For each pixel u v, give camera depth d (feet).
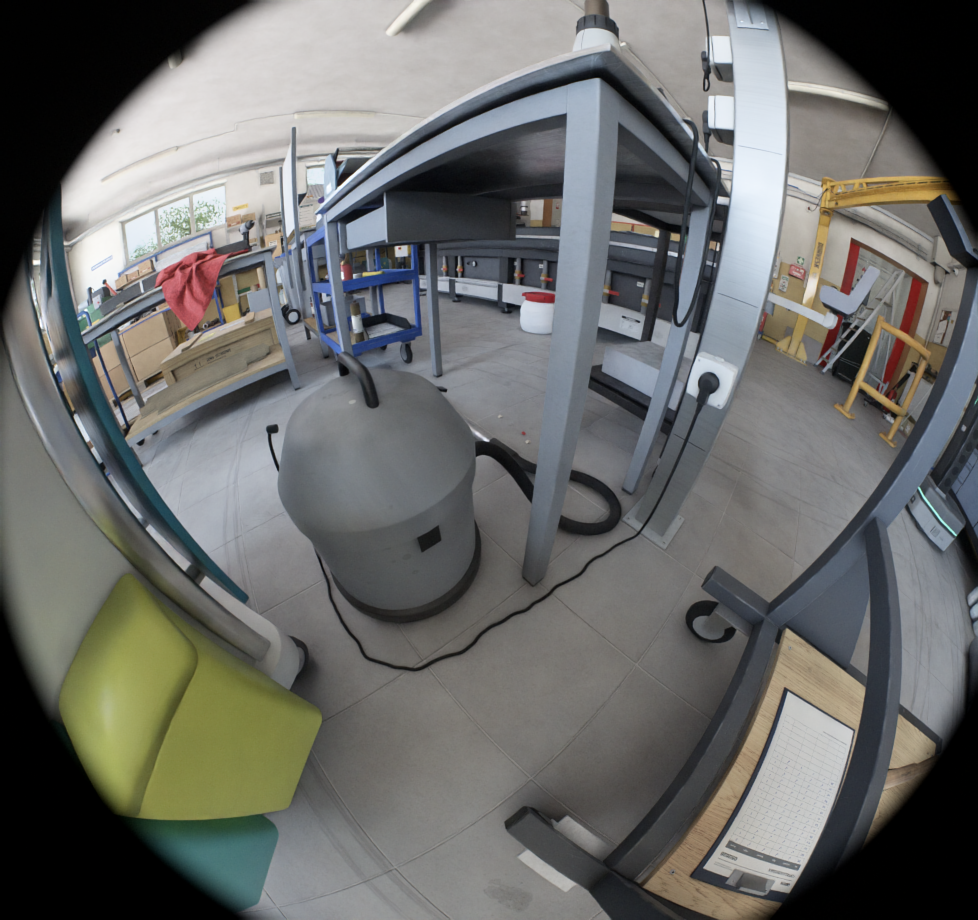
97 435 0.460
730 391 1.564
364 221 2.231
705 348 1.598
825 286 4.066
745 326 1.333
